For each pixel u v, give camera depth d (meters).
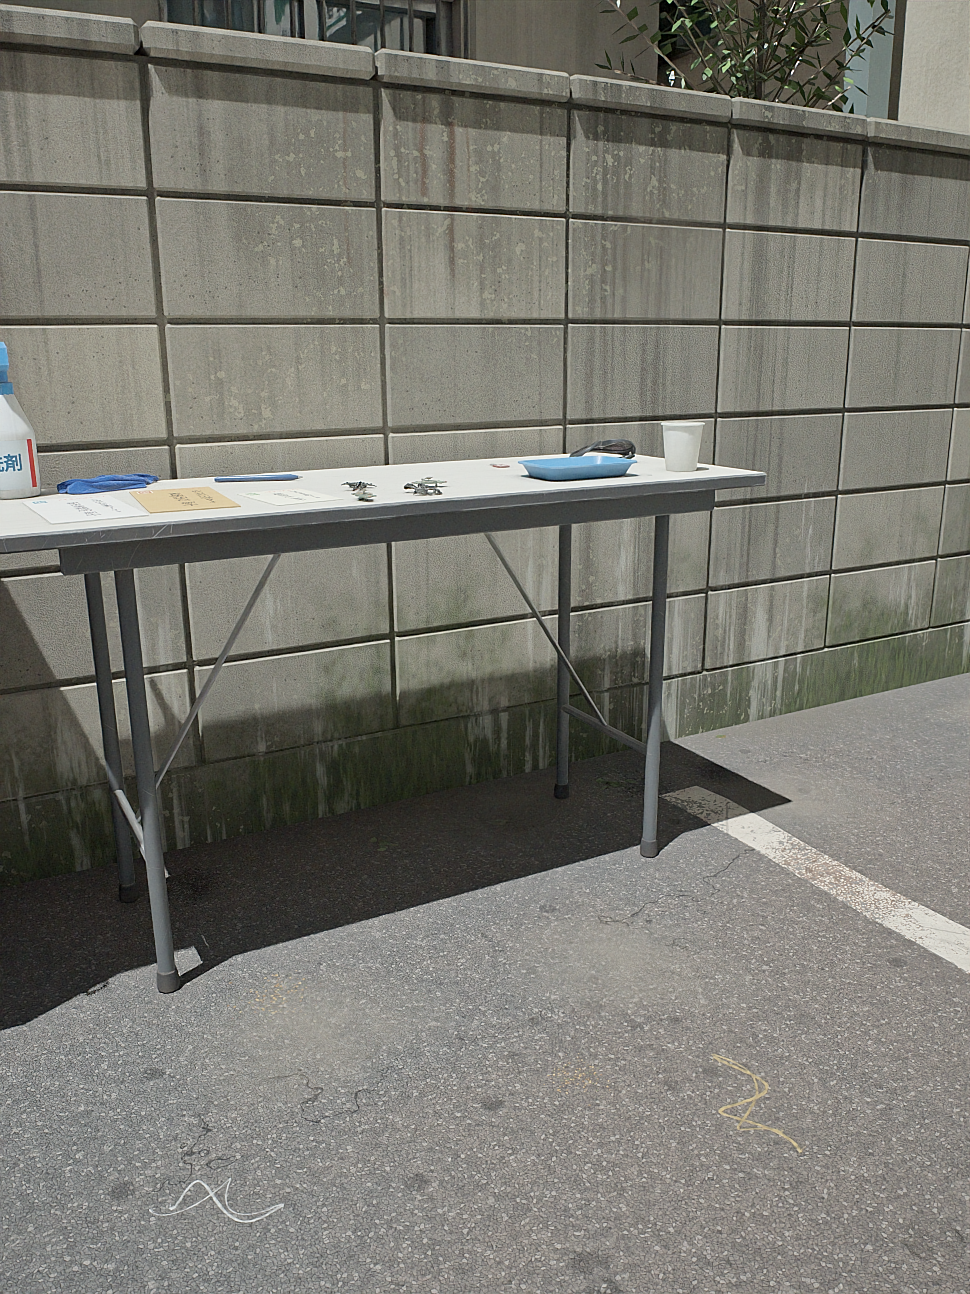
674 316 2.227
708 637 2.495
